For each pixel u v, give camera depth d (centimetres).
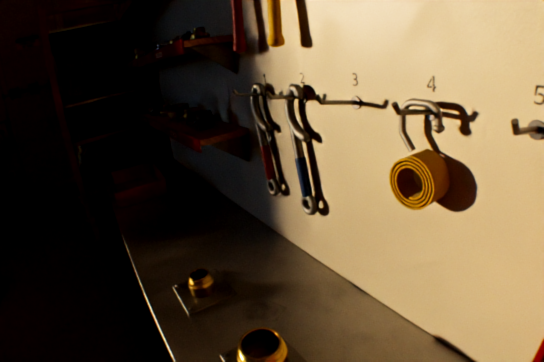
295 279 76.0
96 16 161.5
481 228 41.1
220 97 104.7
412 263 54.4
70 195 391.0
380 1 44.5
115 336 163.5
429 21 39.0
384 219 57.8
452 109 40.5
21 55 330.0
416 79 44.0
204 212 115.6
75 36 171.1
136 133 197.4
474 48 35.0
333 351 54.9
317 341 57.6
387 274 60.8
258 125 82.3
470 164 40.3
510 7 29.3
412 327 56.7
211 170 132.7
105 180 164.7
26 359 144.1
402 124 44.7
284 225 91.9
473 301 44.5
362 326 59.4
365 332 57.8
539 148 31.5
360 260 67.0
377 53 48.5
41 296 198.7
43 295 199.7
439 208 46.8
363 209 62.1
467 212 42.6
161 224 110.4
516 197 35.5
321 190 72.2
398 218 54.8
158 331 166.5
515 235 36.6
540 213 33.0
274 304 68.8
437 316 51.8
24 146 358.6
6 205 328.0
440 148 43.9
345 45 53.6
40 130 365.4
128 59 250.8
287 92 67.1
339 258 73.4
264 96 80.8
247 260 85.6
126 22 168.2
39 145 368.9
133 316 178.8
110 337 162.7
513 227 36.7
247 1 75.0
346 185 64.5
